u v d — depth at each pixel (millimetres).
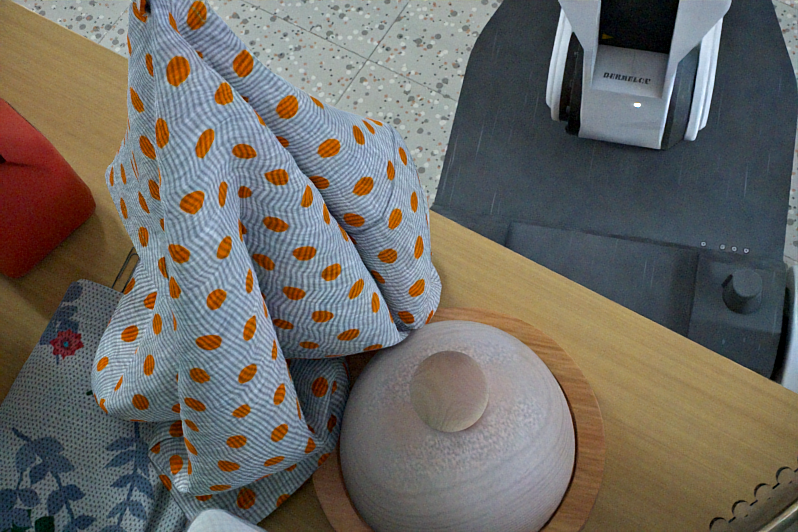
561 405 596
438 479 563
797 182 1772
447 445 564
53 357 659
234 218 476
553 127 1636
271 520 633
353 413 591
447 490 563
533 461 572
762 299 1468
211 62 435
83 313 672
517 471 568
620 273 1516
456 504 565
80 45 767
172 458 610
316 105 482
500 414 569
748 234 1553
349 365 646
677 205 1576
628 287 1508
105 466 637
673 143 1504
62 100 750
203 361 502
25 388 654
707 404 645
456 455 563
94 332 667
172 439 615
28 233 670
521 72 1675
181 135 419
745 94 1640
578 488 612
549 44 1692
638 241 1536
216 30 421
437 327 602
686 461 633
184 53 401
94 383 630
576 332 667
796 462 630
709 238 1554
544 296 677
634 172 1600
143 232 571
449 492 563
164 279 564
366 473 580
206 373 507
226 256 470
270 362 531
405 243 560
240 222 503
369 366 601
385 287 582
